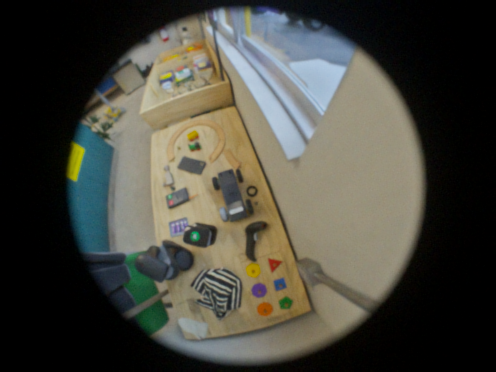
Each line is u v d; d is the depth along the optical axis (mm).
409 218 85
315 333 334
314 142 219
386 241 117
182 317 443
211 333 418
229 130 748
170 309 822
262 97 354
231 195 537
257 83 380
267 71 384
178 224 572
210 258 534
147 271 324
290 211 470
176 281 501
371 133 110
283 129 311
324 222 261
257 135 592
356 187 155
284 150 292
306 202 323
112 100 2125
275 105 341
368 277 150
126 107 1912
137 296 463
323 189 236
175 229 576
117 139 1637
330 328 307
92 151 1059
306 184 297
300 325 411
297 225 437
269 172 597
